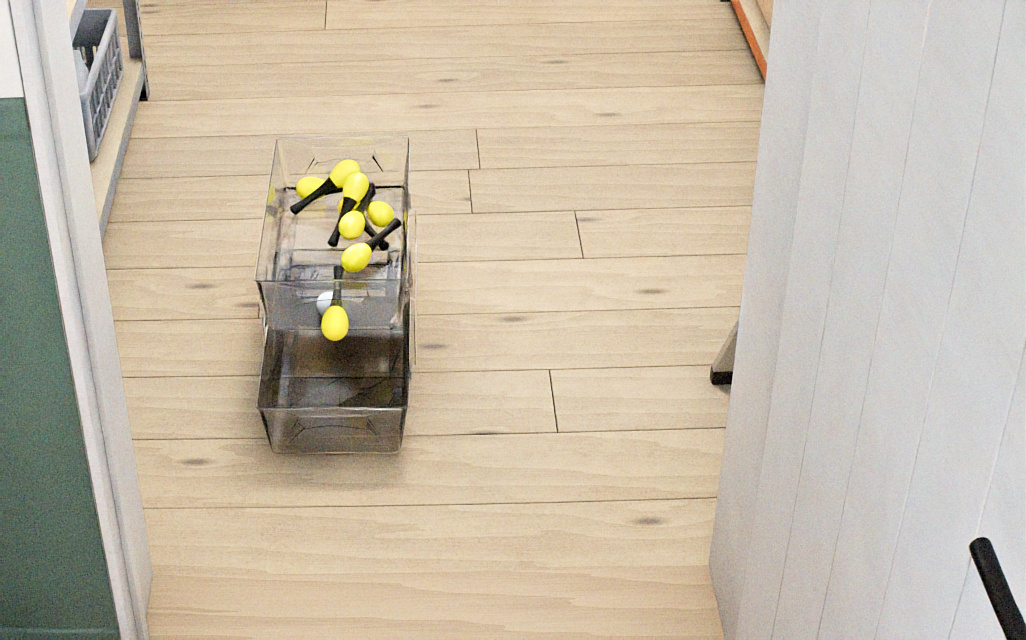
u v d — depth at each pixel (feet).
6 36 5.758
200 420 9.128
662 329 9.565
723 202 10.683
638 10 13.181
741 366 7.056
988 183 3.914
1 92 5.883
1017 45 3.690
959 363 4.159
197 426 9.085
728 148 11.263
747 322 6.914
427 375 9.346
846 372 5.204
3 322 6.453
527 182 11.049
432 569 8.024
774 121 6.309
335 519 8.377
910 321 4.549
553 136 11.551
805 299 5.683
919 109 4.404
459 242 10.485
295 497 8.540
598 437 8.785
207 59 12.897
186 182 11.326
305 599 7.904
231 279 10.290
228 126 11.960
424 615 7.762
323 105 12.142
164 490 8.648
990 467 3.948
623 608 7.705
